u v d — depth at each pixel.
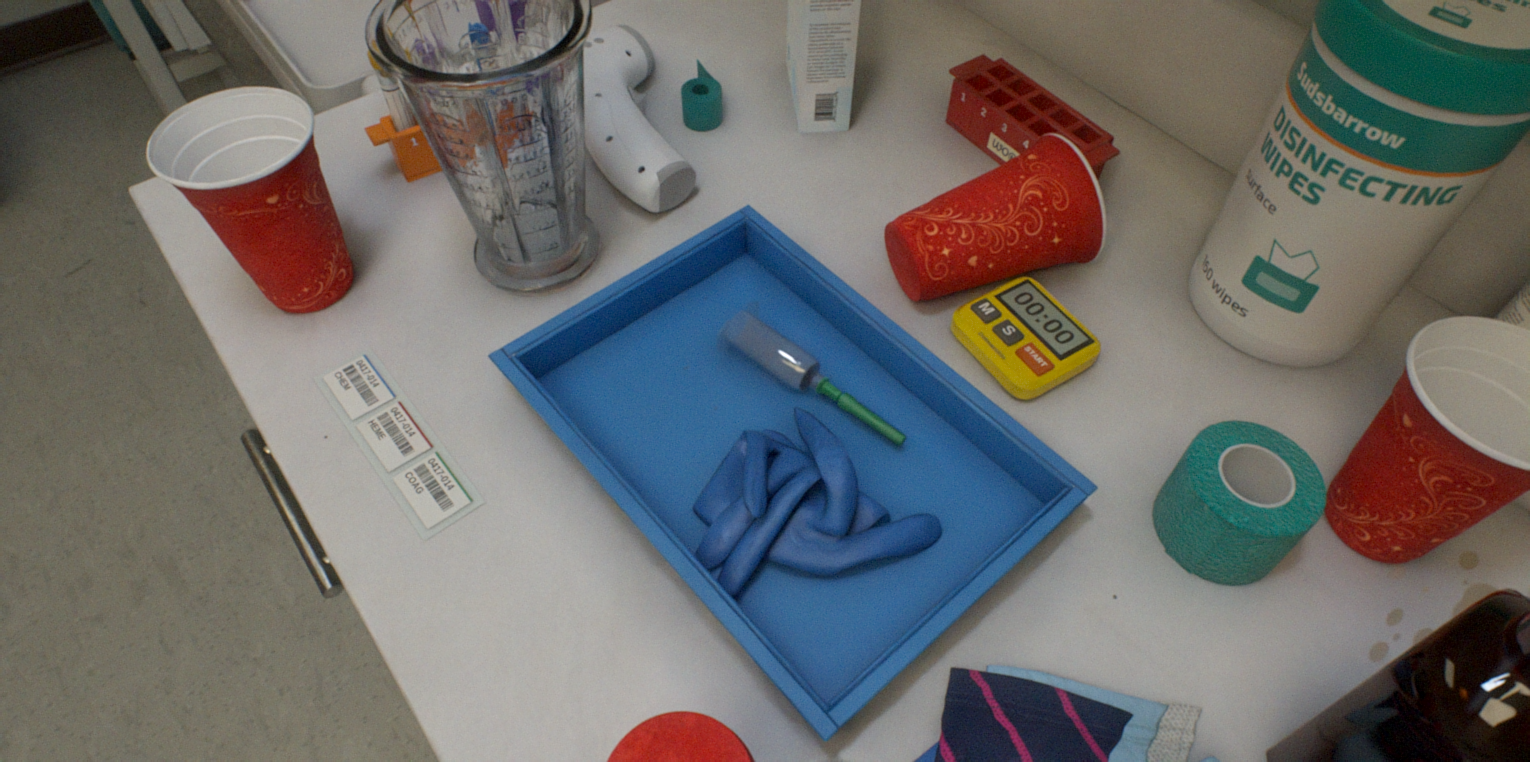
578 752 0.402
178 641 1.369
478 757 0.401
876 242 0.594
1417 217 0.442
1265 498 0.453
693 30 0.736
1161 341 0.547
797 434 0.500
